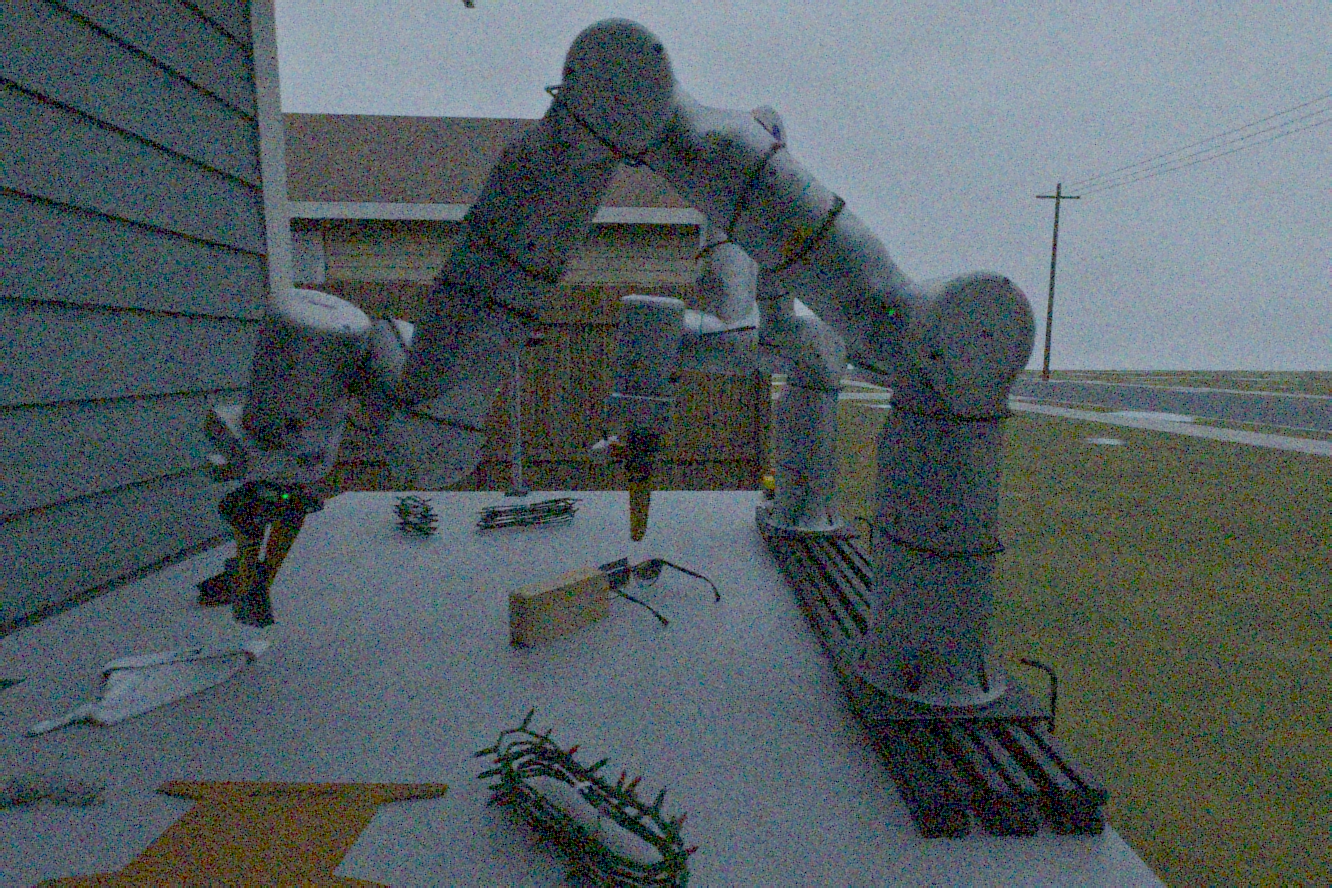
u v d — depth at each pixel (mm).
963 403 633
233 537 1558
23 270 1031
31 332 1050
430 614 1020
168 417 1347
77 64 1132
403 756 660
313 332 659
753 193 660
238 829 552
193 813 571
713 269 1094
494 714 738
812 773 636
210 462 765
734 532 1503
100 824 563
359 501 1799
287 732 701
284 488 755
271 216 1688
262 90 1650
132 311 1259
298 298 684
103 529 1185
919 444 659
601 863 477
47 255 1075
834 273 686
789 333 1318
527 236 616
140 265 1271
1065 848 541
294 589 1126
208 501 1463
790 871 515
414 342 655
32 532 1052
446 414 656
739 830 560
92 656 874
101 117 1173
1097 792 551
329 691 786
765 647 911
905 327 654
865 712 661
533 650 898
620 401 990
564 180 603
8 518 1016
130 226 1254
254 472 688
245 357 1596
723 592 1122
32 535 1052
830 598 983
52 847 536
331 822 561
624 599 1087
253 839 540
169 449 1342
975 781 580
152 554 1292
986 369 629
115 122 1204
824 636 908
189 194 1406
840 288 692
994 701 676
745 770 641
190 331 1413
